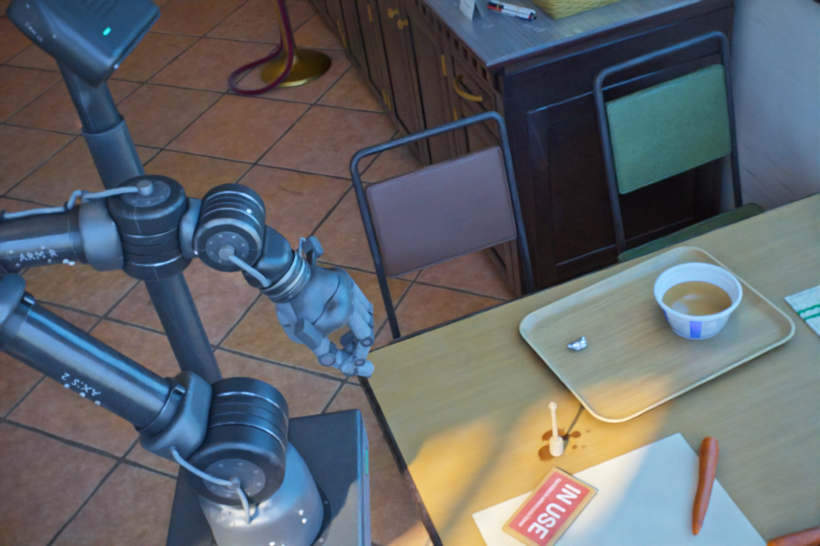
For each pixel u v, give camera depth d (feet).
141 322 9.960
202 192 11.718
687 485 4.675
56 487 8.378
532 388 5.309
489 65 7.357
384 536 7.523
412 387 5.439
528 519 4.603
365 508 4.586
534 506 4.656
